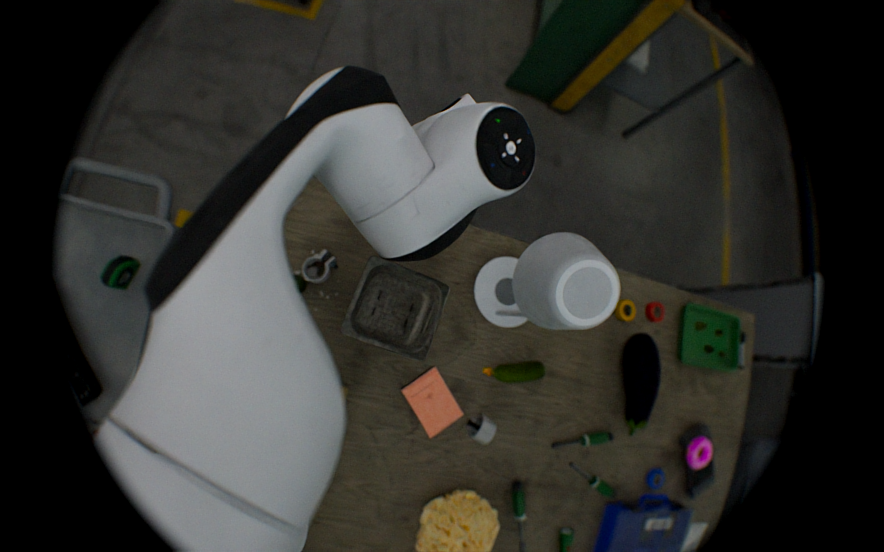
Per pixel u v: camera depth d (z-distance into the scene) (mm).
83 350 660
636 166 2111
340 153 255
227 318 141
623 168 2081
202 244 148
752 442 1086
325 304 799
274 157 190
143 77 1468
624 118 2145
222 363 131
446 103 1840
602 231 1974
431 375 828
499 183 276
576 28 1452
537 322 654
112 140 1401
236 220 163
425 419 811
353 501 753
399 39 1827
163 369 127
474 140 260
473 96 1887
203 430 116
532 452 872
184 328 135
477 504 747
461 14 1951
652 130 2197
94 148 1372
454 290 879
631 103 2183
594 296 565
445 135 293
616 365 966
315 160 217
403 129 276
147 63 1479
